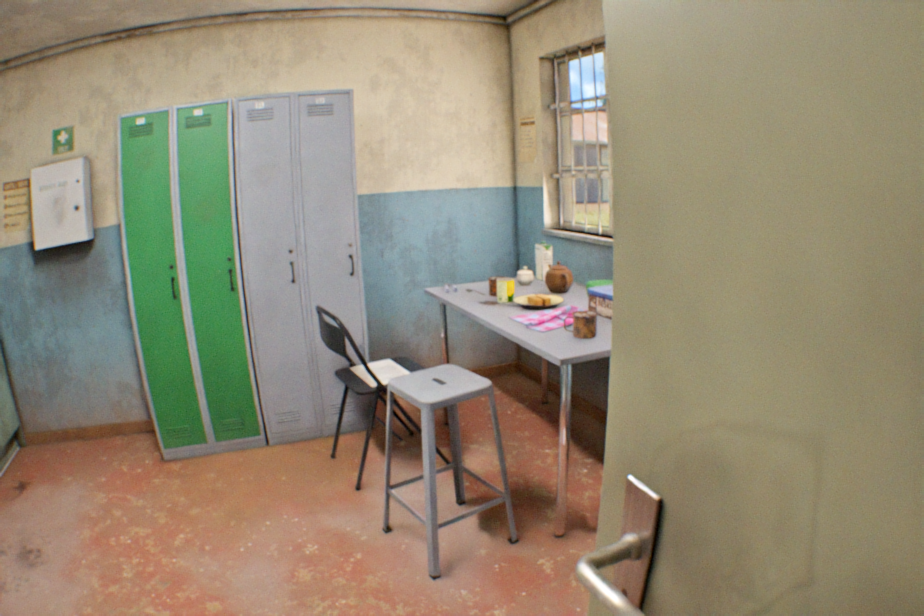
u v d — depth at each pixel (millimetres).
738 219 287
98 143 2419
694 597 347
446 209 3349
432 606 1629
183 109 2213
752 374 291
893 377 197
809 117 223
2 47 1749
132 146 2150
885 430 202
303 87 2835
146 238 2286
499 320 2196
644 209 369
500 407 3219
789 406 265
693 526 350
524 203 3424
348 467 2563
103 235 2557
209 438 2619
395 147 3135
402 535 2029
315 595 1663
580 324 1897
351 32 2855
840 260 223
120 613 1407
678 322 352
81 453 2528
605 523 464
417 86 3093
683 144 319
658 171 348
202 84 2596
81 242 2505
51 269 2450
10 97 2069
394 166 3160
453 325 3542
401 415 3151
